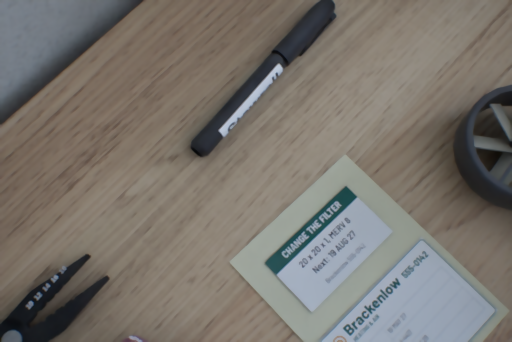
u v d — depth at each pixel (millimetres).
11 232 356
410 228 360
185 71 392
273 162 372
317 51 398
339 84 390
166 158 372
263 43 399
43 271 349
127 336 338
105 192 365
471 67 395
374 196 366
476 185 354
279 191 366
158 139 376
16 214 360
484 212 364
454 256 355
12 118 379
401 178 370
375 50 398
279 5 408
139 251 353
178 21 403
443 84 391
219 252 354
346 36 401
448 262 353
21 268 349
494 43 401
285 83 390
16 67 381
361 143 377
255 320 342
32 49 382
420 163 373
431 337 339
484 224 362
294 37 385
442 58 397
